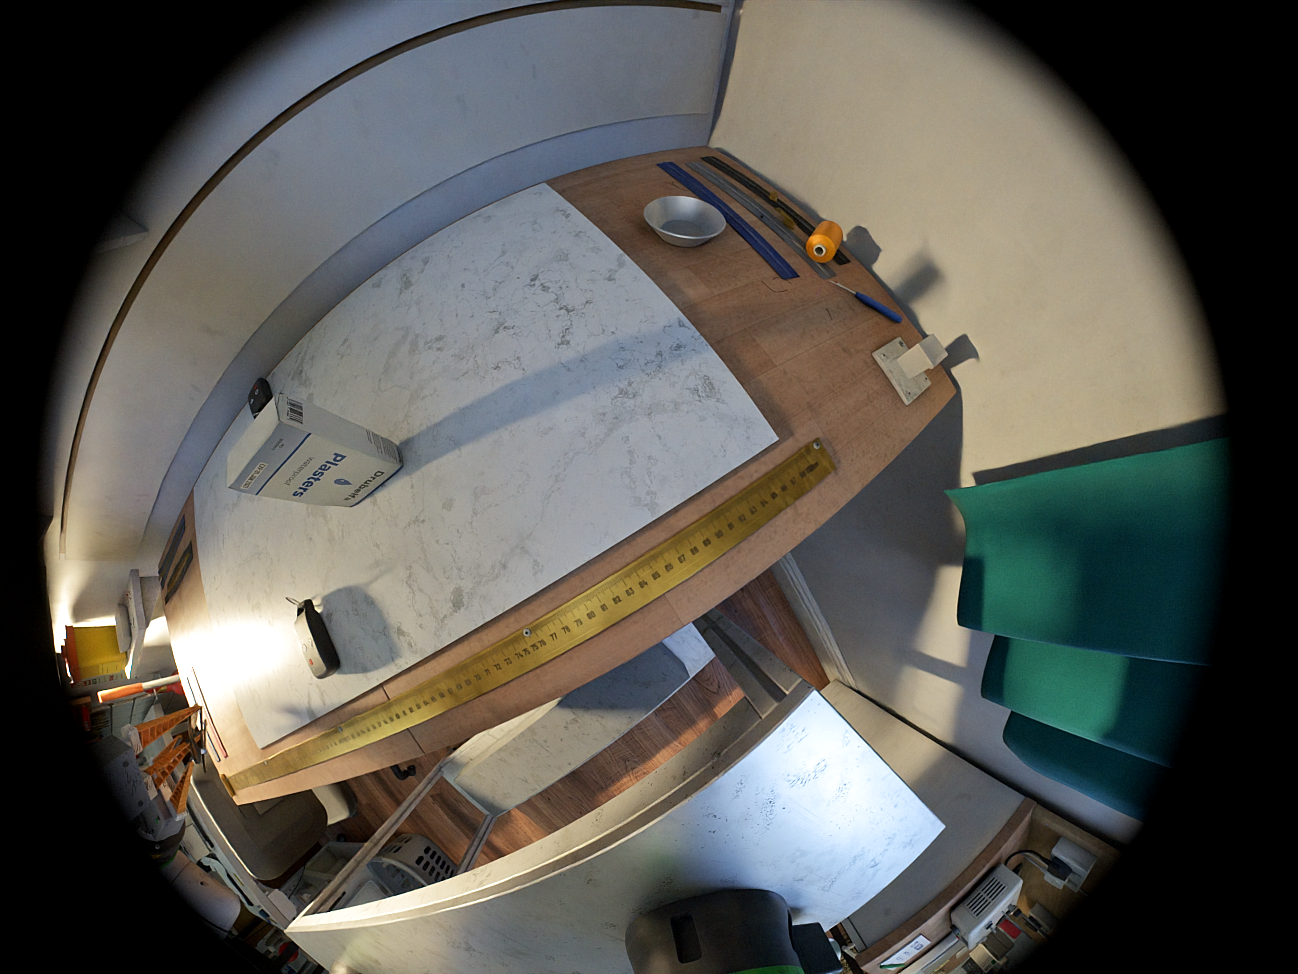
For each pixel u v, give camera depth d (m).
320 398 0.196
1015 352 0.140
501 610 0.177
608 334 0.204
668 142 0.257
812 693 0.147
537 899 0.117
